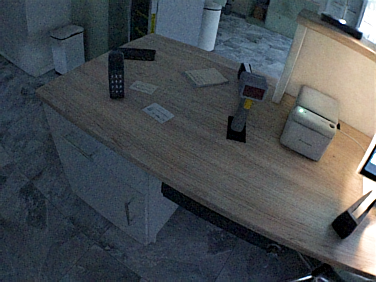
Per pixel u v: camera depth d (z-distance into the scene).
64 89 0.752
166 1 1.577
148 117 0.697
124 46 1.048
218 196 0.527
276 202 0.527
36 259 0.908
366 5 3.006
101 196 0.936
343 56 0.713
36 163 1.356
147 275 0.984
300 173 0.604
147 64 0.936
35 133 1.545
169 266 1.036
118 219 0.988
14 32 1.922
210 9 2.508
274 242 0.506
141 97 0.765
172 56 1.015
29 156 1.384
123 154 0.598
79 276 0.908
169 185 0.562
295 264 1.074
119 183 0.758
